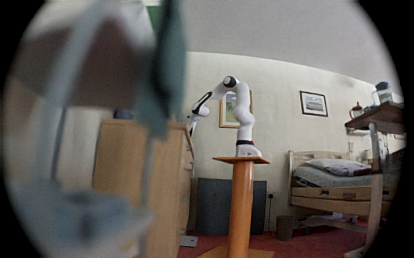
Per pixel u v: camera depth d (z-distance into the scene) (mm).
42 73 315
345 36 1753
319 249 1167
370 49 1774
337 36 1807
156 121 350
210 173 2181
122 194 877
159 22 299
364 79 2499
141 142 946
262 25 1962
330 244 1224
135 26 240
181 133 960
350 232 1414
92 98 460
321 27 1756
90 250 151
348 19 1472
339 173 1332
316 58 2353
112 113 1125
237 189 1257
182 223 1204
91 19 171
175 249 843
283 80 2508
